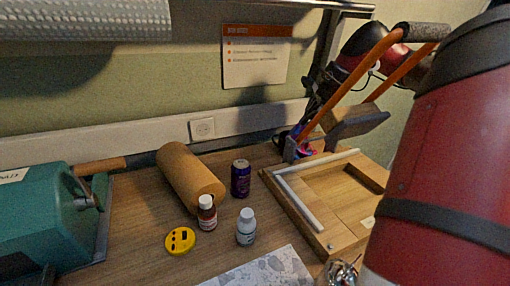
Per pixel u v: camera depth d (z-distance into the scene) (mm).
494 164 147
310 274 454
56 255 389
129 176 675
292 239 521
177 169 563
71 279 421
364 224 510
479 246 135
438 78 208
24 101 521
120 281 423
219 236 517
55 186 378
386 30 513
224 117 742
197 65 647
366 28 519
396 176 197
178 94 673
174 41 584
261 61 721
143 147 677
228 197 624
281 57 745
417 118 210
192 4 553
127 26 366
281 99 865
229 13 602
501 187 141
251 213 450
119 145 639
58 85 531
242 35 645
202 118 707
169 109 689
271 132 905
